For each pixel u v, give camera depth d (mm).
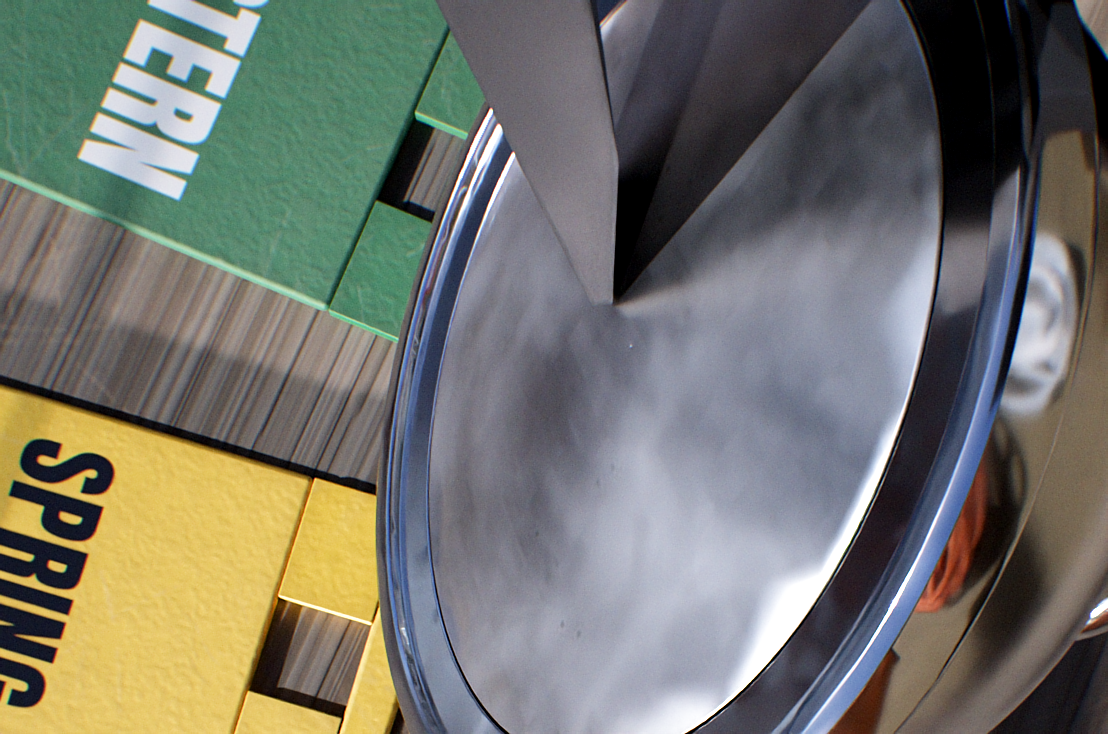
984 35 104
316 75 268
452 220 159
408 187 269
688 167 129
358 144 267
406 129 268
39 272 267
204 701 260
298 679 263
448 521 151
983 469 101
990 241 101
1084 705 265
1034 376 101
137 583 261
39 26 267
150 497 262
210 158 266
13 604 260
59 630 260
